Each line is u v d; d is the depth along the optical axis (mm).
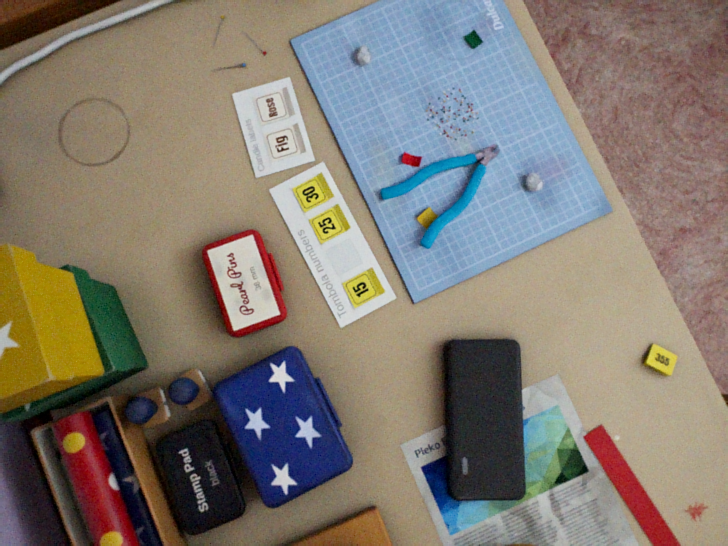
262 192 667
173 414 639
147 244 661
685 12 1467
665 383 641
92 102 680
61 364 459
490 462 616
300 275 656
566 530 624
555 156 667
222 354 647
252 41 688
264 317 629
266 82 682
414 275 652
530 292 653
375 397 641
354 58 675
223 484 613
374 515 611
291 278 656
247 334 633
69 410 640
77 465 572
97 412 637
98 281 615
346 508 628
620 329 648
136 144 674
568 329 648
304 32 689
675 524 624
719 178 1419
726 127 1433
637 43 1459
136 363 612
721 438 634
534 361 645
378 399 641
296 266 658
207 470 615
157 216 665
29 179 670
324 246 659
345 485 630
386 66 680
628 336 647
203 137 675
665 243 1401
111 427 603
